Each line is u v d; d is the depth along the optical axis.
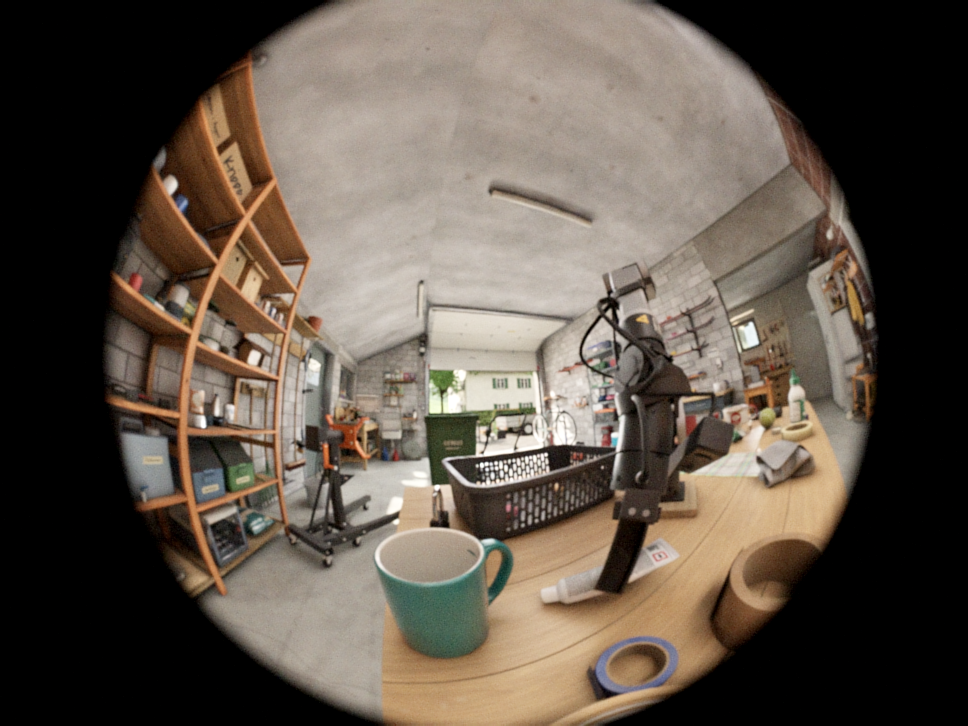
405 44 0.348
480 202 1.989
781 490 0.086
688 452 0.128
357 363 4.775
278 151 0.592
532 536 0.257
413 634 0.061
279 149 0.585
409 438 4.765
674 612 0.050
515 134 1.254
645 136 1.033
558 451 0.552
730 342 1.760
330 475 1.106
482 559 0.106
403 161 1.293
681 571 0.094
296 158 0.737
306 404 2.471
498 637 0.078
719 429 0.102
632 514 0.102
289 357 1.873
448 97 0.876
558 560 0.187
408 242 2.295
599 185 1.700
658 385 0.178
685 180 1.327
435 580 0.129
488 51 0.535
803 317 1.347
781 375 1.923
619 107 0.846
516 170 1.619
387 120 0.877
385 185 1.433
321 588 0.476
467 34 0.375
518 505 0.272
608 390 3.975
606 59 0.456
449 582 0.081
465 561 0.132
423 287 3.321
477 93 0.885
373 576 0.720
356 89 0.534
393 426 4.718
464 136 1.259
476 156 1.462
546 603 0.116
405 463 3.973
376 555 0.097
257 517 0.637
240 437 0.882
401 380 4.908
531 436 8.330
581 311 4.656
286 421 1.729
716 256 1.823
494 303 4.194
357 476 2.712
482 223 2.284
